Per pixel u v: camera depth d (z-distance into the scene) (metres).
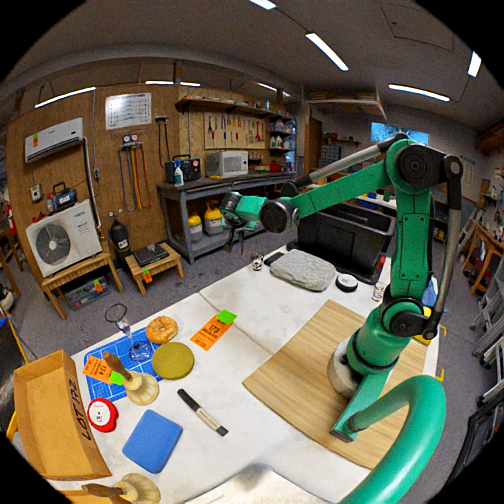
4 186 2.070
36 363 0.202
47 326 1.058
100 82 1.424
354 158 0.221
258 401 0.300
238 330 0.466
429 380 0.062
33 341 0.835
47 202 0.916
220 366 0.372
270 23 0.910
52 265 1.081
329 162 4.140
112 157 1.528
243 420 0.264
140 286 1.575
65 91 1.046
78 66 0.597
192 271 2.007
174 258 1.747
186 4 0.453
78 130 1.001
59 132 0.847
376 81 1.734
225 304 0.549
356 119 3.329
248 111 2.444
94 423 0.175
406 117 2.405
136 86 1.284
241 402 0.298
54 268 1.103
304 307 0.531
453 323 1.046
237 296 0.580
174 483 0.128
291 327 0.469
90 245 1.352
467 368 0.586
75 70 0.629
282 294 0.585
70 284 1.574
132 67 1.424
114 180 1.655
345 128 3.648
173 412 0.265
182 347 0.389
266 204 0.271
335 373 0.294
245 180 2.195
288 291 0.597
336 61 1.536
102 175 1.528
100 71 1.122
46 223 0.949
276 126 2.922
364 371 0.244
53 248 1.057
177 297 1.639
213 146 2.359
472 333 0.835
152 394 0.283
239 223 0.384
